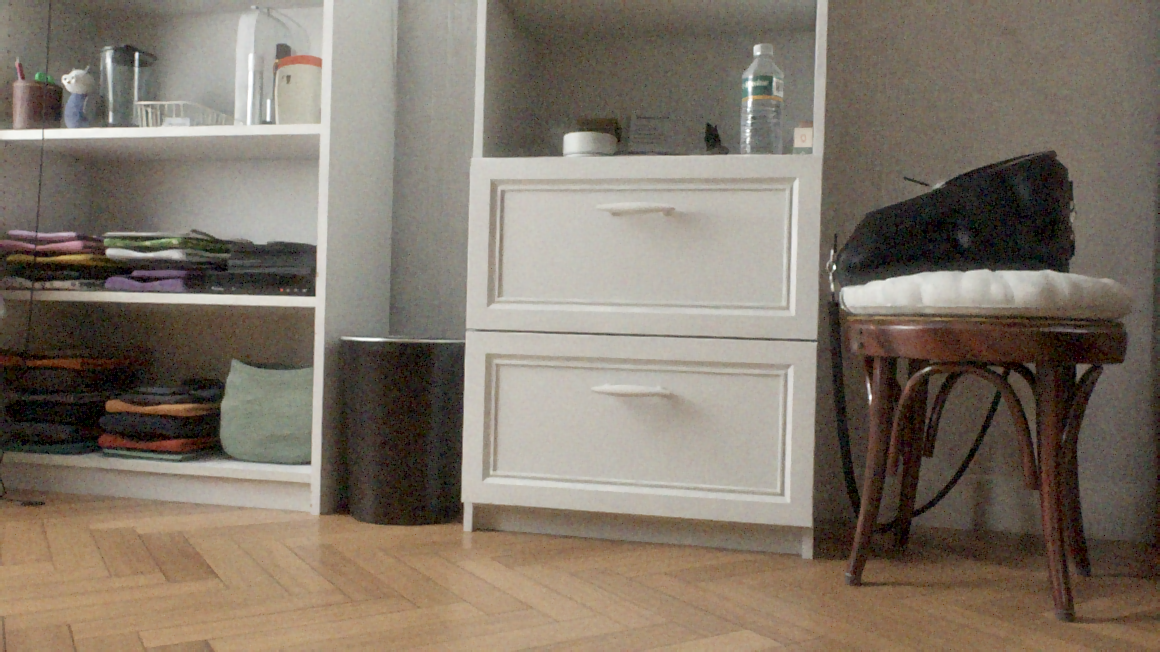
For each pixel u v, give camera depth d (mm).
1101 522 1728
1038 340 1227
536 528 1644
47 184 2050
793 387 1504
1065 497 1453
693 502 1538
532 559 1466
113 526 1609
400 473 1667
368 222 1904
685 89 1888
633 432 1569
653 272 1563
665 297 1558
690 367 1548
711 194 1542
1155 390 1723
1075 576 1454
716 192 1541
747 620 1193
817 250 1497
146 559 1404
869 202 1835
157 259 1885
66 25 2090
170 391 1873
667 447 1556
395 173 2054
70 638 1061
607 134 1641
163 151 2006
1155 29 1726
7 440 1922
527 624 1154
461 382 1721
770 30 1842
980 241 1334
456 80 2024
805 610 1242
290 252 1827
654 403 1561
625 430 1572
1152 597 1349
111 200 2161
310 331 2049
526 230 1612
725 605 1254
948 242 1343
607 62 1923
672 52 1894
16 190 1970
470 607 1215
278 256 1831
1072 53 1757
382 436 1665
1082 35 1753
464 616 1178
